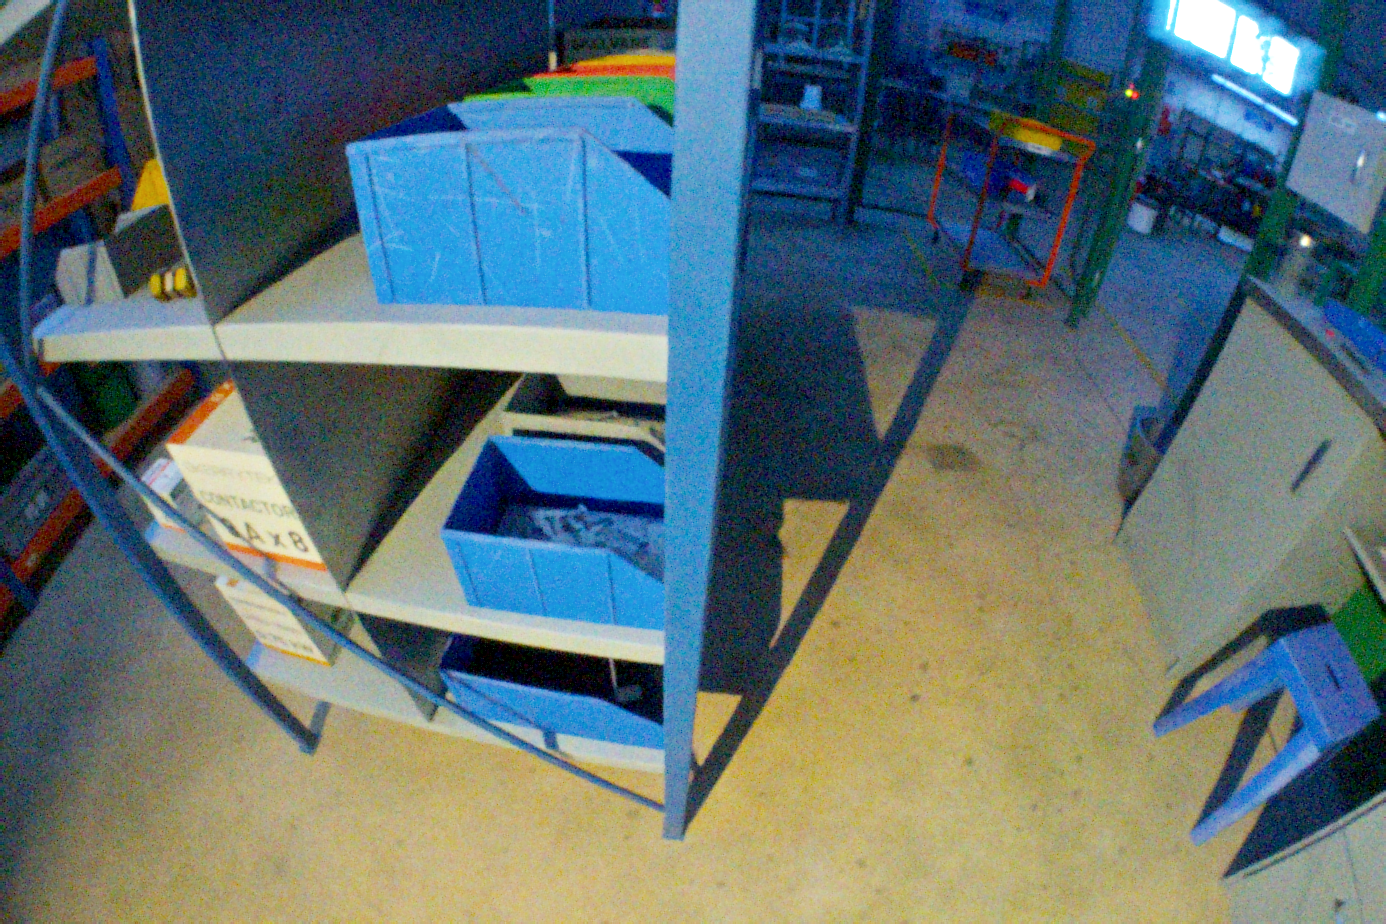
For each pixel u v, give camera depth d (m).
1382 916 0.377
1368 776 0.776
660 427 0.828
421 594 0.644
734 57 0.225
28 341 0.378
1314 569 0.940
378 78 0.523
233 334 0.392
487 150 0.321
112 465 0.496
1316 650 0.818
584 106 0.424
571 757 0.884
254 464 0.533
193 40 0.268
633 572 0.567
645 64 0.696
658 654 0.627
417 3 0.540
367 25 0.469
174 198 0.310
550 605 0.619
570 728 0.869
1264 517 0.986
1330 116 0.879
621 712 0.802
